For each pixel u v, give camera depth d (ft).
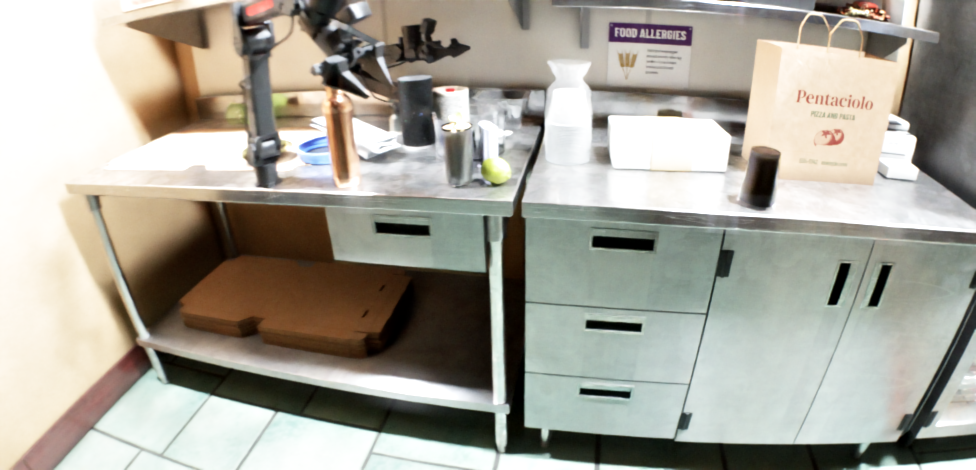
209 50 6.087
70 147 4.655
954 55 3.724
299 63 5.976
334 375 4.985
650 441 5.056
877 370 3.725
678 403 4.230
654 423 4.386
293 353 5.284
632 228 3.559
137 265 5.830
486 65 5.618
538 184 3.808
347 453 4.982
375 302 5.744
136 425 5.074
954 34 3.684
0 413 3.684
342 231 3.997
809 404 4.007
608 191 3.662
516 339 5.505
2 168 3.788
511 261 6.736
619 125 4.105
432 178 3.972
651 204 3.441
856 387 3.841
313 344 5.266
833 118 3.570
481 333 5.613
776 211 3.305
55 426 4.377
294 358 5.209
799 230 3.242
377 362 5.178
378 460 4.913
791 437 4.218
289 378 5.038
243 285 6.073
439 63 5.698
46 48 4.129
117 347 5.466
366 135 4.262
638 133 3.926
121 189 4.201
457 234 3.817
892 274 3.320
